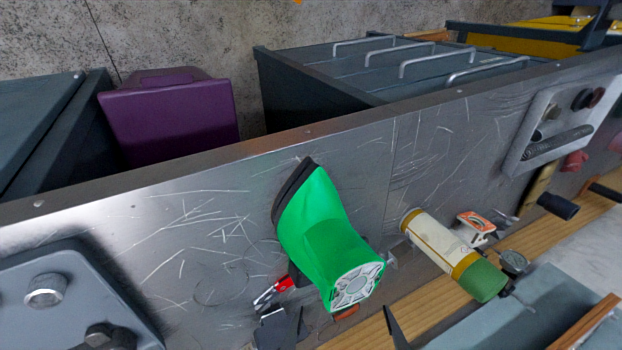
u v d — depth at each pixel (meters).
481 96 0.476
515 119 0.572
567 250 0.966
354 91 0.599
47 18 0.804
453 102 0.449
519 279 0.884
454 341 0.710
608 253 0.948
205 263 0.383
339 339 0.731
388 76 0.687
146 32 0.925
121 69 0.946
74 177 0.460
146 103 0.671
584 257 0.939
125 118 0.667
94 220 0.282
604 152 0.996
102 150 0.640
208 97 0.729
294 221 0.342
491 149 0.592
